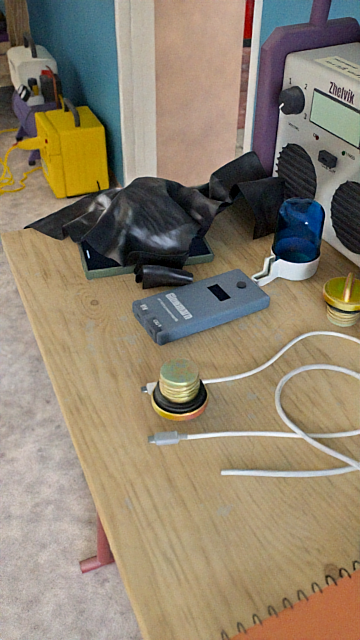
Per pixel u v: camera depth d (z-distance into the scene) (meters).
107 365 0.622
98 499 0.501
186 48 2.267
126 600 1.246
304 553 0.466
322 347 0.646
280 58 0.742
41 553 1.323
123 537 0.475
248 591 0.442
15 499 1.427
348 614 0.418
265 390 0.597
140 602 0.436
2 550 1.328
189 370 0.543
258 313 0.689
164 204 0.753
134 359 0.629
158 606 0.434
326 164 0.716
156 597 0.439
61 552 1.326
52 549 1.331
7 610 1.228
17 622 1.210
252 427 0.561
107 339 0.653
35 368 1.763
